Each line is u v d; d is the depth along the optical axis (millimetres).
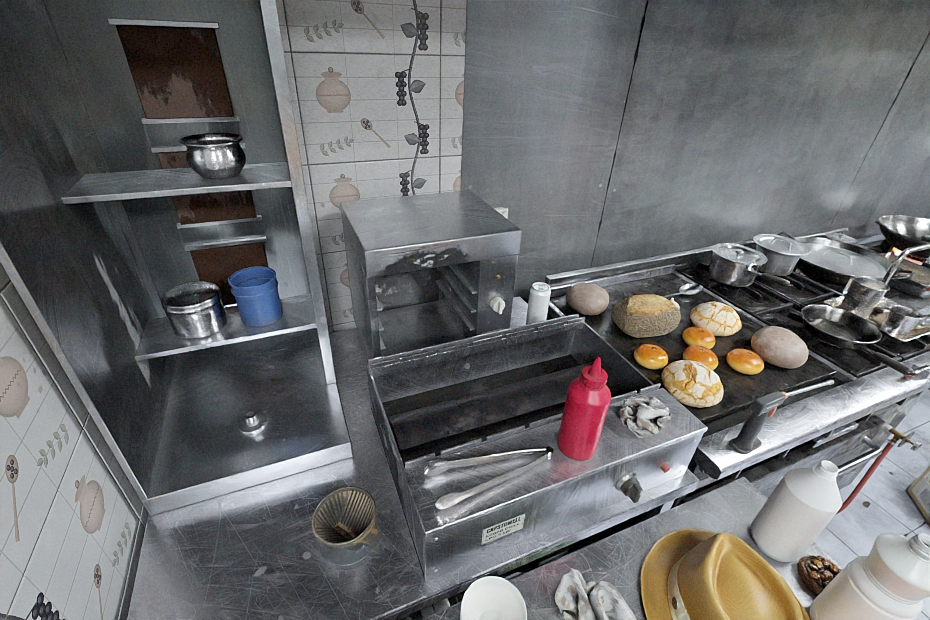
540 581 765
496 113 1332
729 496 922
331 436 991
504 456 809
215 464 918
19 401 603
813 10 1594
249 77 979
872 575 625
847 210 2357
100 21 844
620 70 1419
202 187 801
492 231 1087
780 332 1353
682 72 1512
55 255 681
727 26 1489
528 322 1428
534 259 1683
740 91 1654
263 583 773
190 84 929
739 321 1470
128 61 873
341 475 964
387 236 1037
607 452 847
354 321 1517
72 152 804
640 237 1847
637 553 813
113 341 825
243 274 1021
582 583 737
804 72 1732
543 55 1298
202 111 961
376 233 1049
